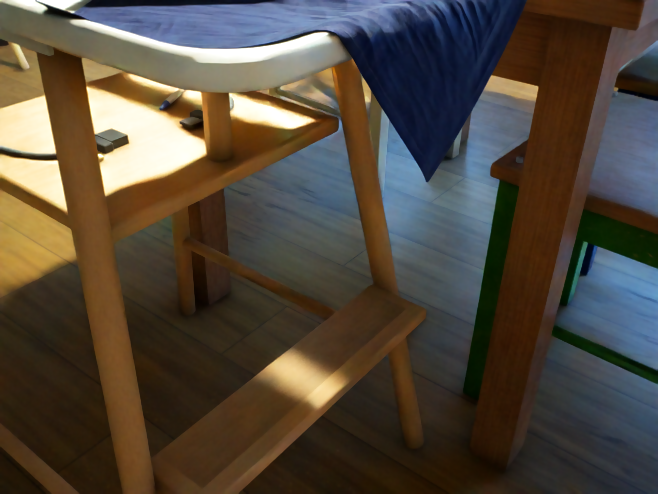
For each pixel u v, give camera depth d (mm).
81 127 527
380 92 436
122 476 644
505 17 545
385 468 1068
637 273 1532
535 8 689
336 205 1767
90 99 844
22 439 1103
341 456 1086
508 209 990
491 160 2010
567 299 1414
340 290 1458
